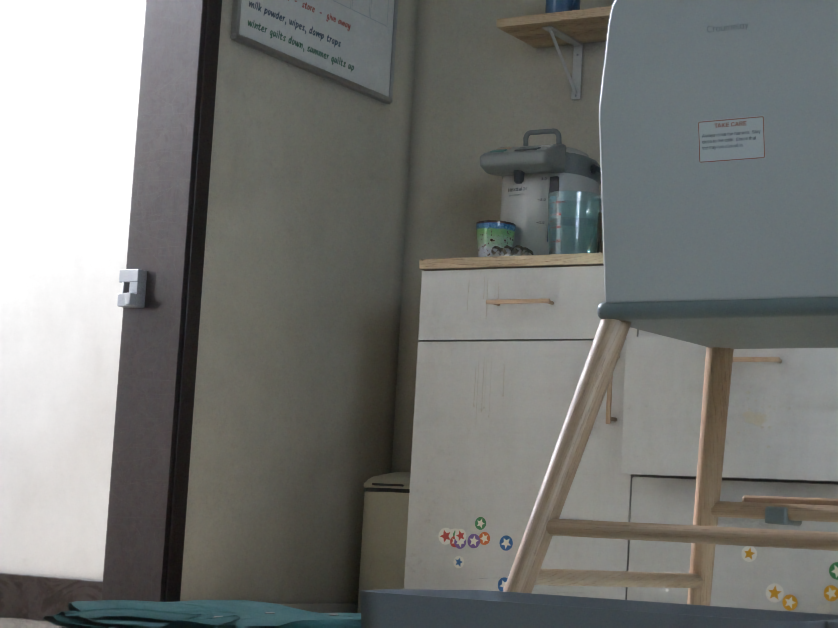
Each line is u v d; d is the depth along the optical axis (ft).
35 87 14.817
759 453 11.857
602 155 7.490
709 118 7.218
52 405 14.297
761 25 7.083
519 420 13.002
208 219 13.327
